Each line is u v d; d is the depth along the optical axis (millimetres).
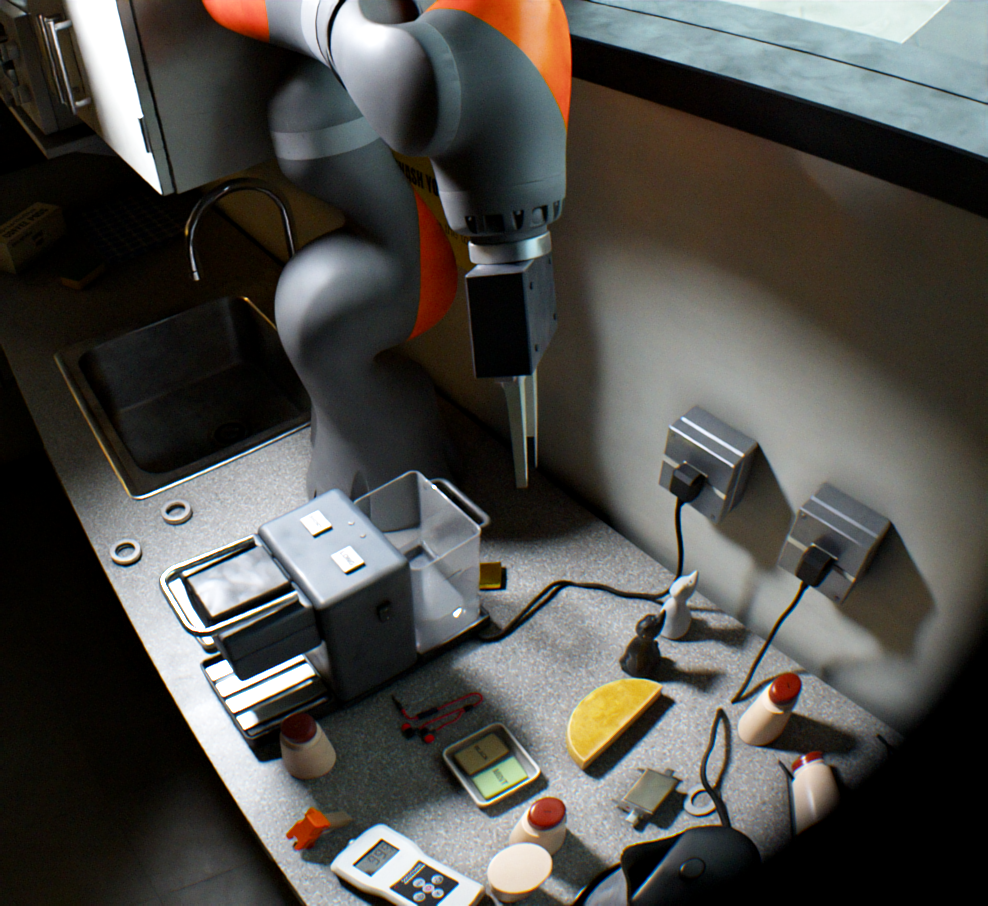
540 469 1145
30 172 2330
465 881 525
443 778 685
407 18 747
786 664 655
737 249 712
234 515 1184
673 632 762
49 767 1493
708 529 812
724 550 787
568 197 942
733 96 671
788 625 683
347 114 976
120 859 1226
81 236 2171
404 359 1143
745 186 686
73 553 2215
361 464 1086
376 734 769
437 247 1033
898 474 538
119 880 1169
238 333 1801
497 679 802
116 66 1107
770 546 712
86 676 1771
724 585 791
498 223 611
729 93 675
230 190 1462
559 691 756
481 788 649
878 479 562
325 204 1582
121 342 1706
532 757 678
